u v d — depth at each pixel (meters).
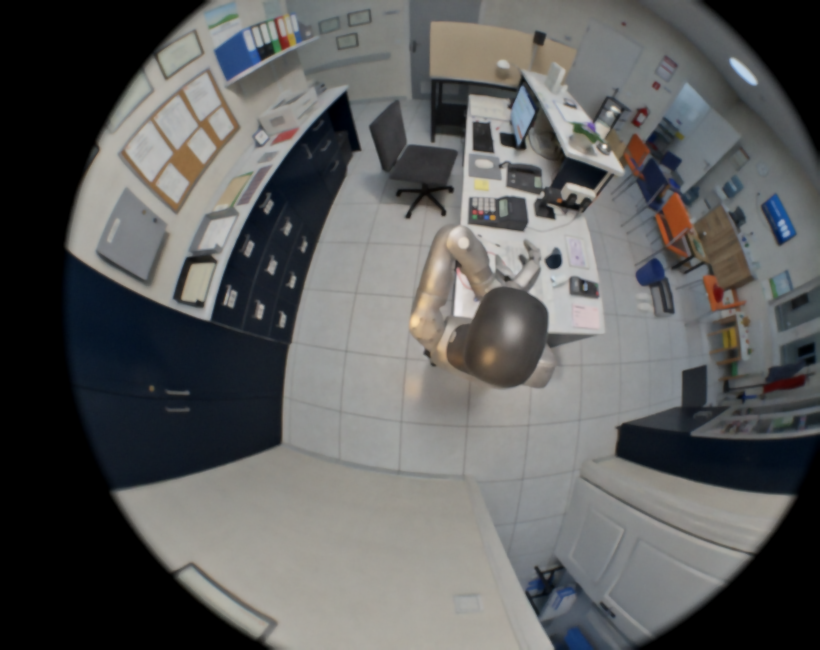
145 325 0.273
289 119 0.934
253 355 1.004
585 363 1.586
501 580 0.332
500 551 0.500
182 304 0.609
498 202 0.989
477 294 0.492
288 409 1.308
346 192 1.916
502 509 1.203
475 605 0.222
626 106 1.995
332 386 1.406
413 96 2.565
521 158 1.192
